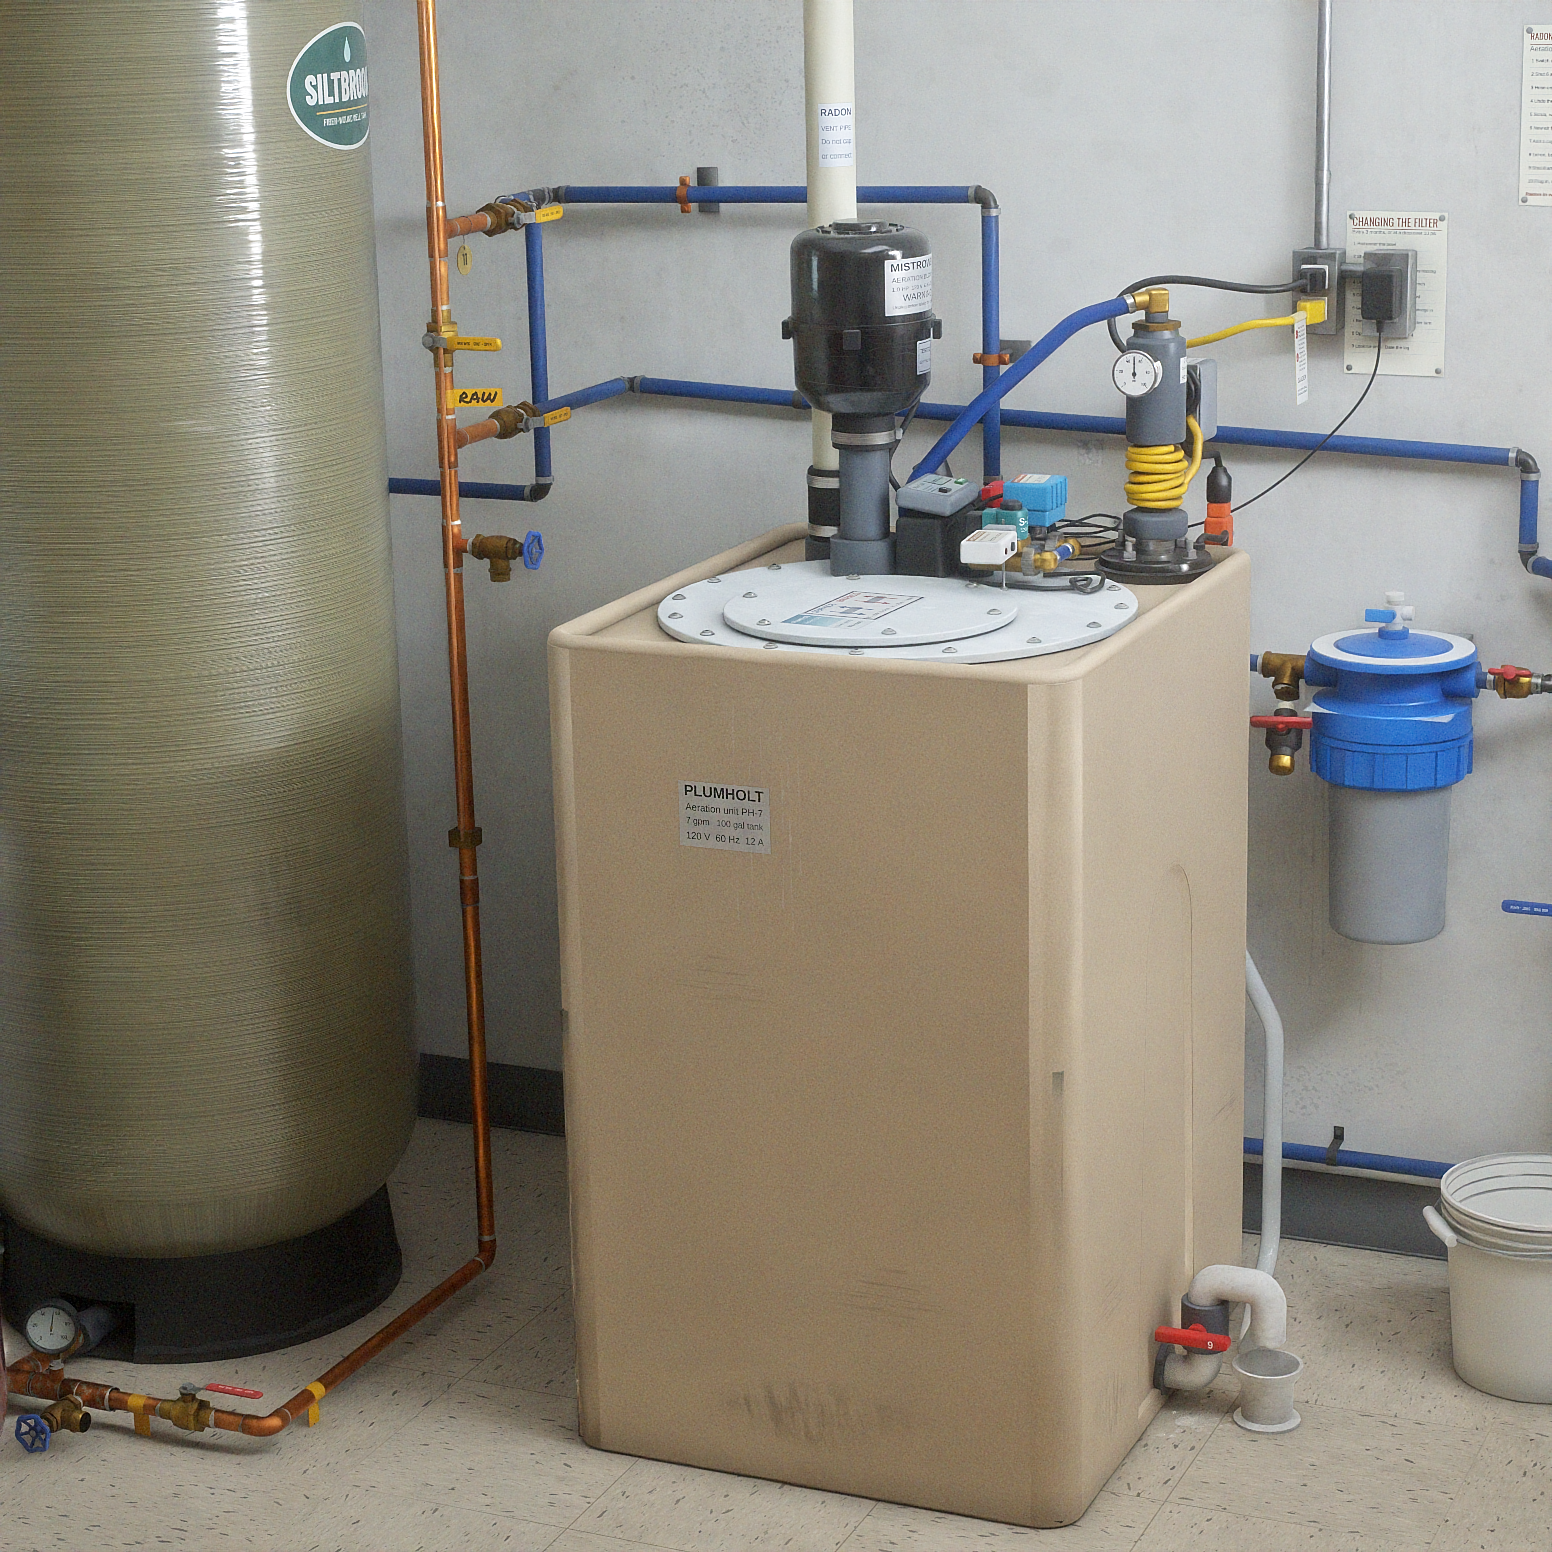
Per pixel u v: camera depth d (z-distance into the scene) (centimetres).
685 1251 389.3
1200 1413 407.3
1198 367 410.5
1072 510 445.5
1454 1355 416.2
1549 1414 404.7
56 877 407.9
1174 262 431.5
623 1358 396.5
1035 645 369.2
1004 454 447.3
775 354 457.1
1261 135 422.9
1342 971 446.3
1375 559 430.6
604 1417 399.7
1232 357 431.5
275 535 403.1
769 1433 390.9
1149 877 385.0
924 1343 379.5
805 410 457.3
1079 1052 366.9
